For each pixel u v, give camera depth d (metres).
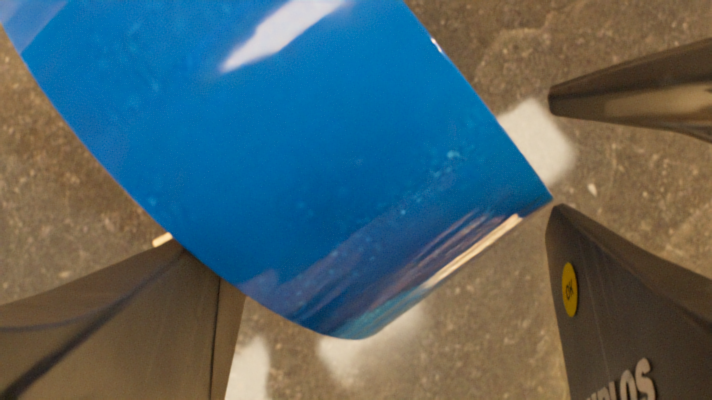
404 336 0.425
